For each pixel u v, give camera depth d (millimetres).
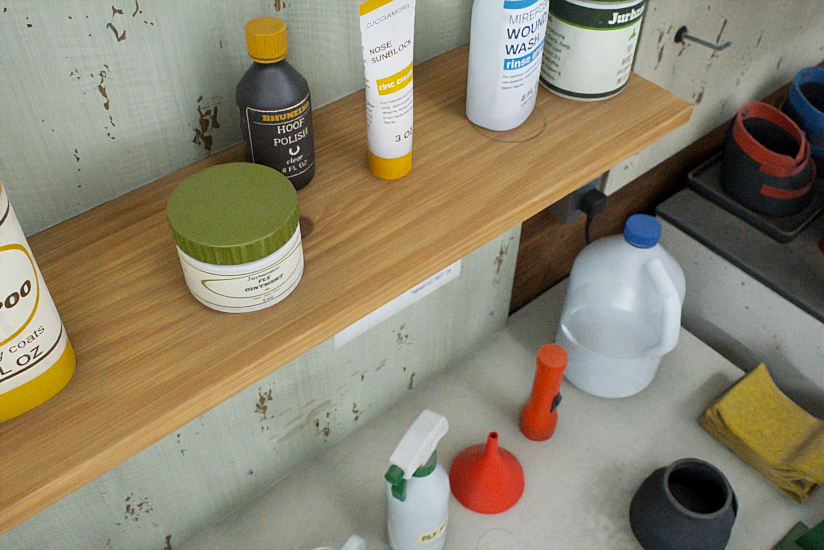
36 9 502
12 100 525
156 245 585
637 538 990
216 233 498
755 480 1051
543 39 653
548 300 1269
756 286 1185
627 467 1063
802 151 1226
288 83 569
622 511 1019
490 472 1002
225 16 595
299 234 540
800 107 1289
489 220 608
